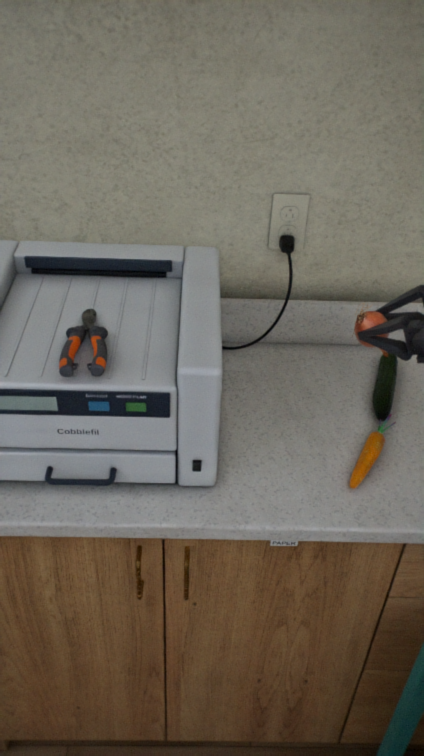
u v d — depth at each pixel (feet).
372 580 3.865
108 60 3.689
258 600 3.988
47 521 3.421
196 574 3.825
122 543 3.646
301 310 4.537
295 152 4.007
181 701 4.750
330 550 3.692
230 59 3.688
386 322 2.756
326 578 3.853
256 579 3.857
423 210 4.243
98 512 3.477
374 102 3.833
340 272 4.516
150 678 4.550
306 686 4.625
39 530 3.435
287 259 4.453
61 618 4.094
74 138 3.951
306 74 3.738
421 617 4.101
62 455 3.428
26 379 3.190
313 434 3.993
